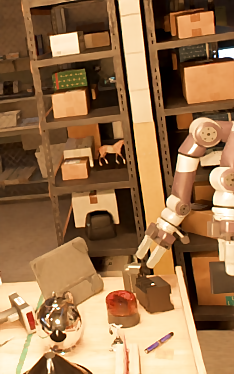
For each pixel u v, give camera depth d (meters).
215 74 3.252
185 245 3.342
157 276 1.998
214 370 3.077
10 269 4.627
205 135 2.015
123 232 3.657
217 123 2.042
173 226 2.080
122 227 3.744
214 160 3.349
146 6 3.171
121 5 3.140
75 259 2.112
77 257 2.121
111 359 1.716
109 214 3.597
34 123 6.241
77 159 3.640
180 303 1.972
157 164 3.232
